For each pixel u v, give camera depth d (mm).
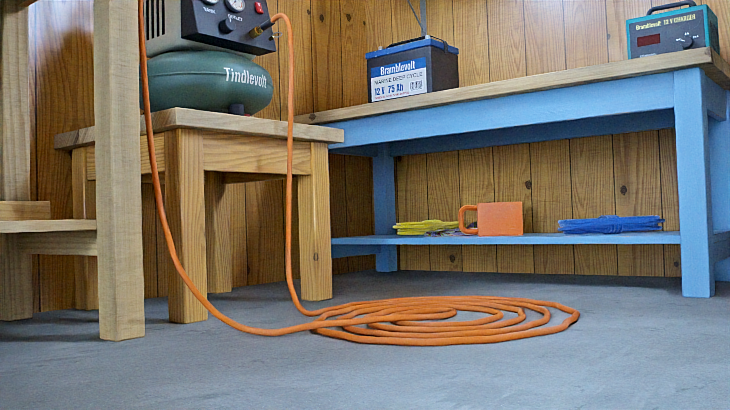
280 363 933
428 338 1068
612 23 2027
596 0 2058
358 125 2074
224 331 1222
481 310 1351
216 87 1494
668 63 1458
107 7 1154
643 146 1970
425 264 2468
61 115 1633
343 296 1722
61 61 1638
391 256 2481
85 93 1686
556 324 1179
